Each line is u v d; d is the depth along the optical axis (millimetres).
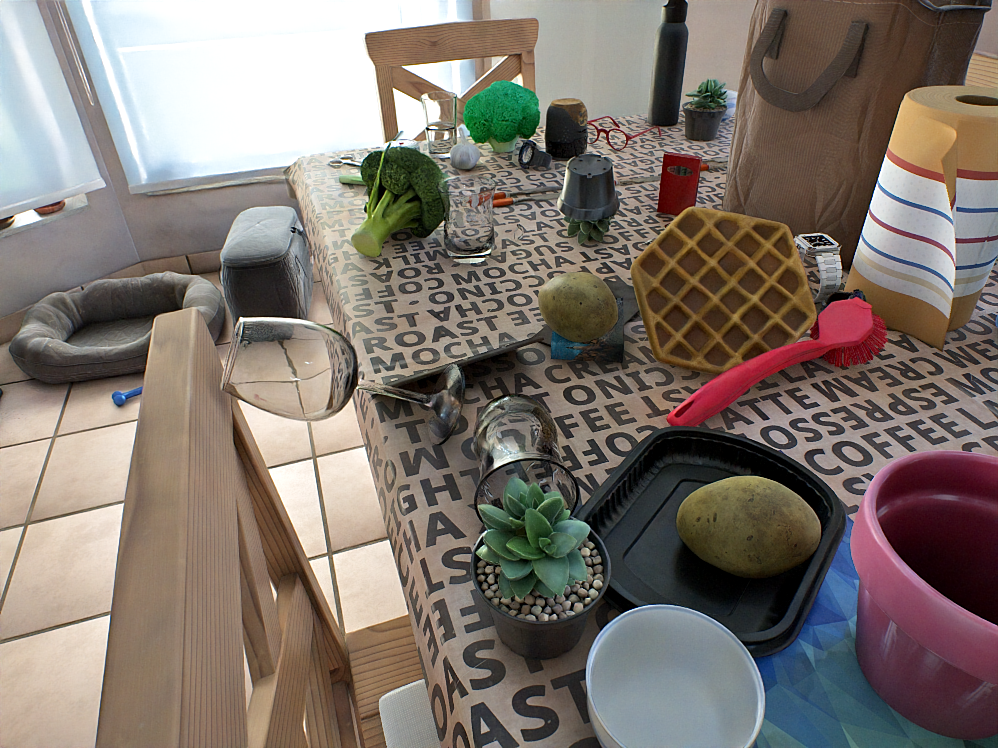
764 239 695
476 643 451
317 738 591
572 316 663
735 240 695
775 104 875
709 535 470
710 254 700
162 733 259
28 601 1411
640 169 1224
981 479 413
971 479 416
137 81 2205
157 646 289
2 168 2066
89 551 1518
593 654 383
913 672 372
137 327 2294
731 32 2282
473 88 1819
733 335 687
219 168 2431
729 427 630
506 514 420
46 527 1580
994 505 416
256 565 515
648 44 2338
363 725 735
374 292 860
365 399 694
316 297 2470
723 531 464
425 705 725
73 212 2298
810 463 588
